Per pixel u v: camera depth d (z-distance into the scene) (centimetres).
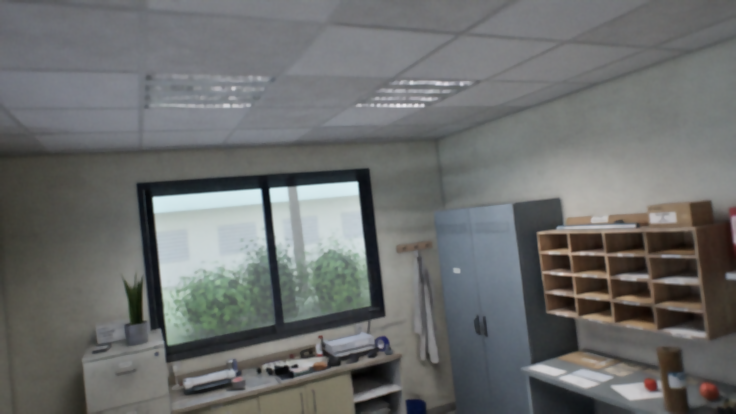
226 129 333.8
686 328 260.7
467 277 392.0
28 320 340.3
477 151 438.3
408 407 442.2
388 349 389.0
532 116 375.2
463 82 282.9
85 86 212.9
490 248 363.1
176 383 374.7
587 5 184.3
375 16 172.7
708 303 241.7
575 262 313.3
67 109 244.0
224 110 281.9
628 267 295.6
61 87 210.7
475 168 442.9
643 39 234.9
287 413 350.8
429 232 483.6
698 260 241.2
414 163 481.9
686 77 270.2
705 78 261.5
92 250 359.7
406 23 182.2
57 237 351.0
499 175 414.8
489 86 294.9
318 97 276.1
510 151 400.3
